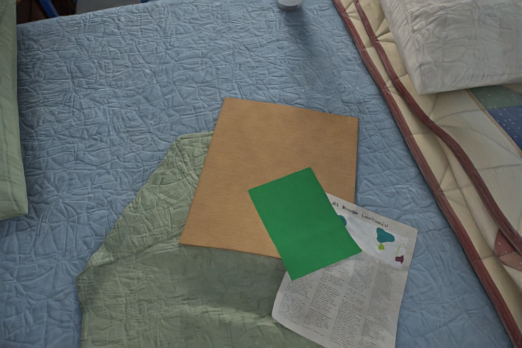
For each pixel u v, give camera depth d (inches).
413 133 29.51
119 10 37.34
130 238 24.76
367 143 29.67
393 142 29.78
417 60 26.78
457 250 25.33
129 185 27.27
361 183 27.83
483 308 23.33
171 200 26.30
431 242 25.49
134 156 28.47
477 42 26.19
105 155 28.50
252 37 35.92
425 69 26.21
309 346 21.24
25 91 31.61
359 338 21.58
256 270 23.90
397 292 23.61
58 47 34.44
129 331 21.94
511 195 24.61
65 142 28.98
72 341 21.79
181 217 25.65
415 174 28.41
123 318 22.28
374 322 22.25
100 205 26.34
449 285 24.10
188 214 25.53
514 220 23.67
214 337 21.76
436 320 22.92
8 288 23.19
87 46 34.58
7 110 26.54
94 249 24.65
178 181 27.11
